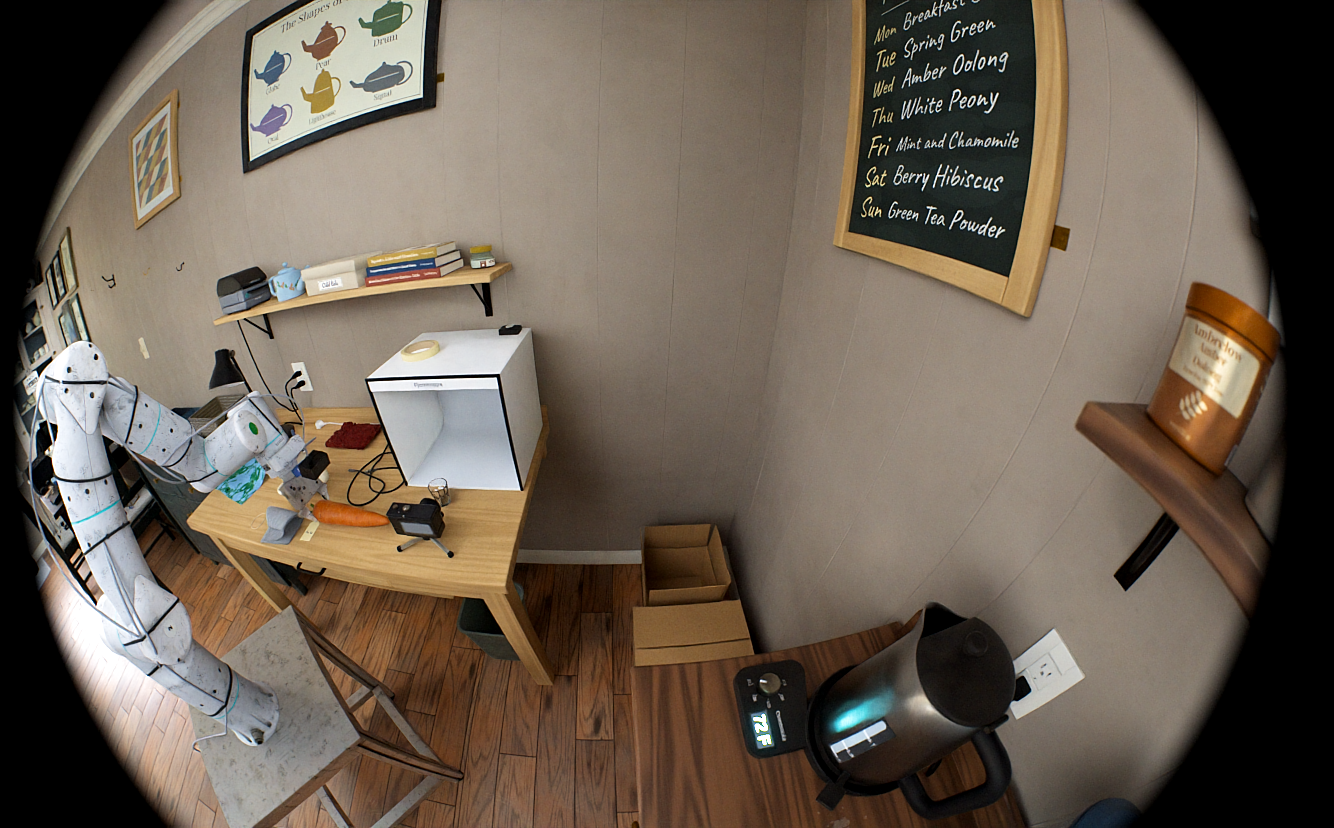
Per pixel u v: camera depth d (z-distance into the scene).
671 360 1.071
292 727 0.354
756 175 0.806
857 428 0.648
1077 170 0.164
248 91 0.419
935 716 0.183
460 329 0.963
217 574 1.016
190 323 0.757
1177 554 0.088
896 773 0.212
